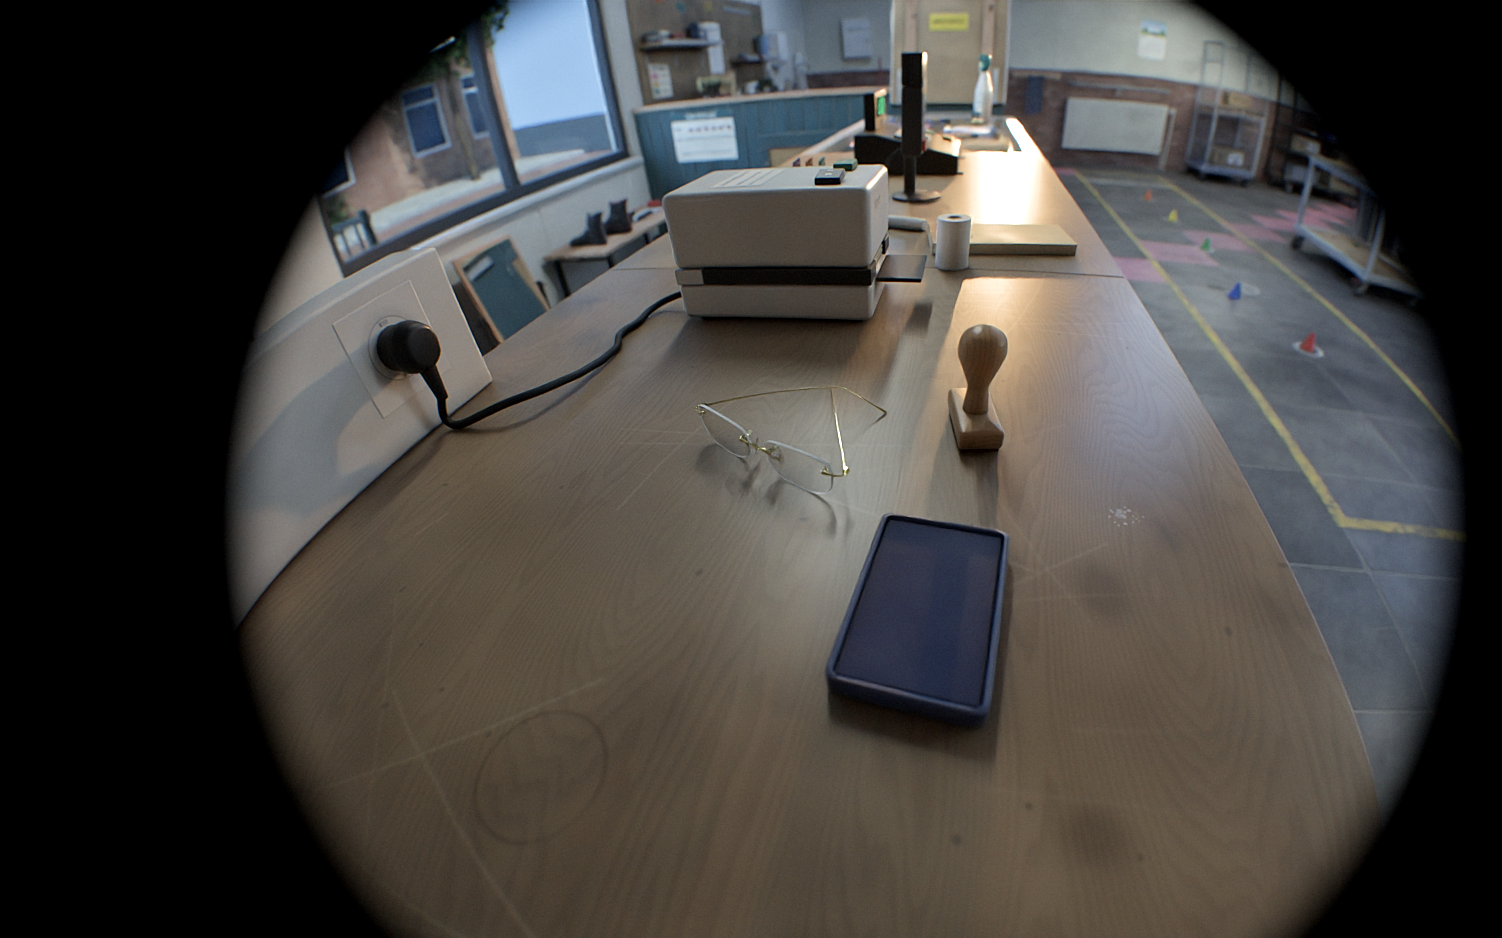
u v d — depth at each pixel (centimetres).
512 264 242.2
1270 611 25.3
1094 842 18.4
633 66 325.5
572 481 36.3
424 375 38.8
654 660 25.3
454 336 43.7
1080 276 61.7
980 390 35.6
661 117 334.8
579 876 18.3
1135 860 17.8
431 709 23.5
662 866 18.6
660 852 19.0
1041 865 18.0
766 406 42.3
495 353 54.1
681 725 22.8
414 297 39.1
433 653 25.9
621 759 21.7
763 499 33.8
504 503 34.9
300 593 29.4
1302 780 19.1
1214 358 246.9
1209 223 444.7
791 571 29.1
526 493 35.6
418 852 18.6
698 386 45.3
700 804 20.3
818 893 17.8
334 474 34.5
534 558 30.8
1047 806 19.6
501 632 26.9
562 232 291.3
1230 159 597.9
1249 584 26.7
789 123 326.4
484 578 29.8
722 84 389.7
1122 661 24.0
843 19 622.7
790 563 29.6
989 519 31.4
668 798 20.5
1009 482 33.8
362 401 36.1
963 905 17.3
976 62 286.0
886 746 21.7
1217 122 609.6
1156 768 20.2
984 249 68.5
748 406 42.4
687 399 43.8
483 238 238.0
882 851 18.8
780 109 321.5
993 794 20.1
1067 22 586.7
